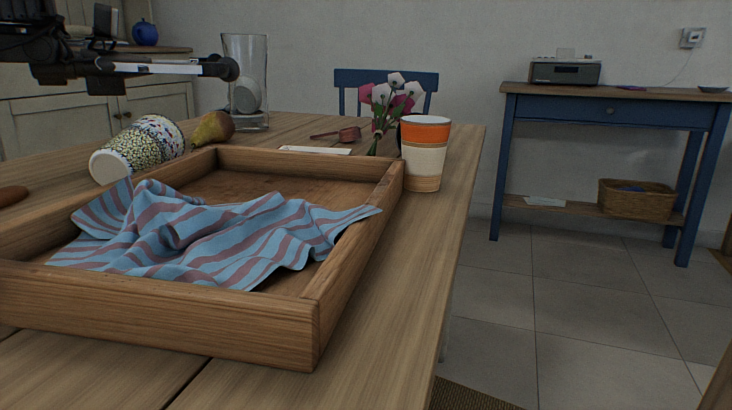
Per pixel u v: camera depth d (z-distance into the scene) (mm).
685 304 1945
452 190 751
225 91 3064
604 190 2328
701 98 2012
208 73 768
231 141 1053
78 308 357
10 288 365
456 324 1751
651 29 2295
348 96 2831
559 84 2288
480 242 2475
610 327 1767
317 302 327
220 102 3099
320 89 2870
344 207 625
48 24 693
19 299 366
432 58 2624
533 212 2698
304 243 464
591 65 2228
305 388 318
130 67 755
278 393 314
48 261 455
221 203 627
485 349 1615
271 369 336
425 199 704
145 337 352
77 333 365
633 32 2319
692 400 1425
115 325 355
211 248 469
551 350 1623
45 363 338
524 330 1729
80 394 310
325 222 486
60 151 918
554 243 2490
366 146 1044
